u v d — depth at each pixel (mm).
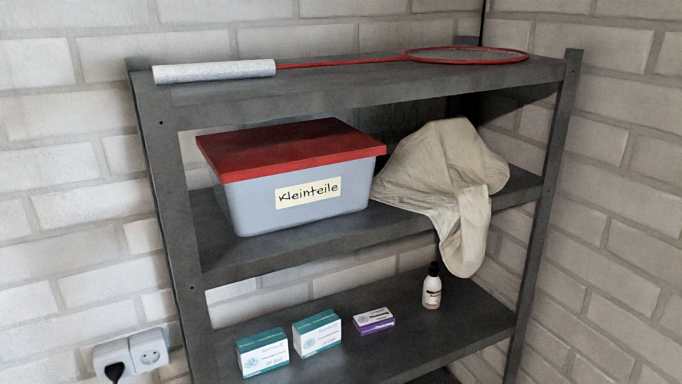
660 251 769
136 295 909
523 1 922
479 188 783
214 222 747
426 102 1047
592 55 811
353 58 849
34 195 758
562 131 835
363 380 884
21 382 867
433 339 984
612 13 764
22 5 657
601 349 916
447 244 844
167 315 953
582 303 938
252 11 801
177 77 616
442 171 854
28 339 841
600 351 919
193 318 631
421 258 1237
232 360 934
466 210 788
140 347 900
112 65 735
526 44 937
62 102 725
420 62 765
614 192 825
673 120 711
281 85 623
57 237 799
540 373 1087
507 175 873
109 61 731
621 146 795
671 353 788
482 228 800
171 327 968
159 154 527
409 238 1189
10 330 822
